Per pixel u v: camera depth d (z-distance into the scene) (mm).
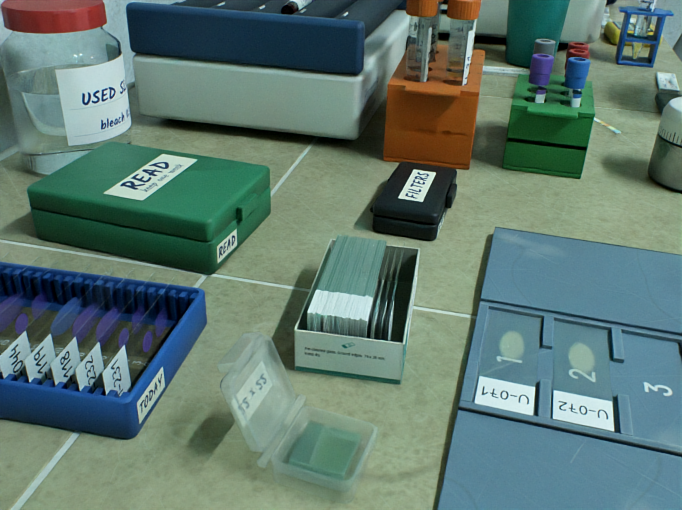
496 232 436
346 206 477
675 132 501
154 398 295
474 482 264
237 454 277
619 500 258
